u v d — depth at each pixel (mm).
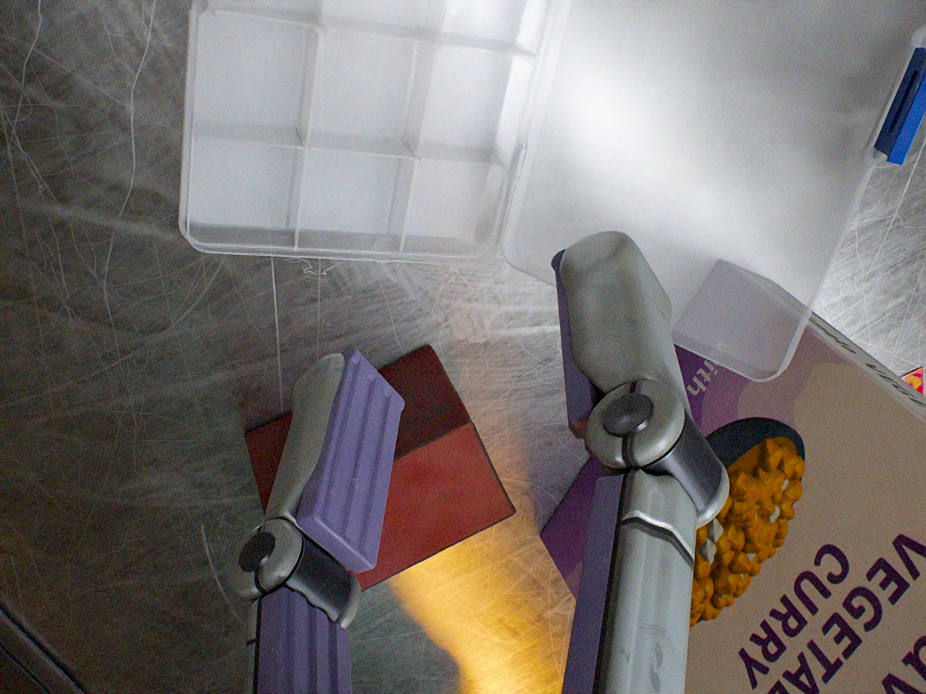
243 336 310
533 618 442
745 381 331
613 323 118
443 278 324
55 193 266
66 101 254
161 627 367
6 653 342
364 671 422
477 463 307
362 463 140
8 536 322
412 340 334
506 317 342
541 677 469
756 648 298
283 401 329
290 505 131
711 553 324
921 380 442
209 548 354
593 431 106
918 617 255
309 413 143
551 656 463
